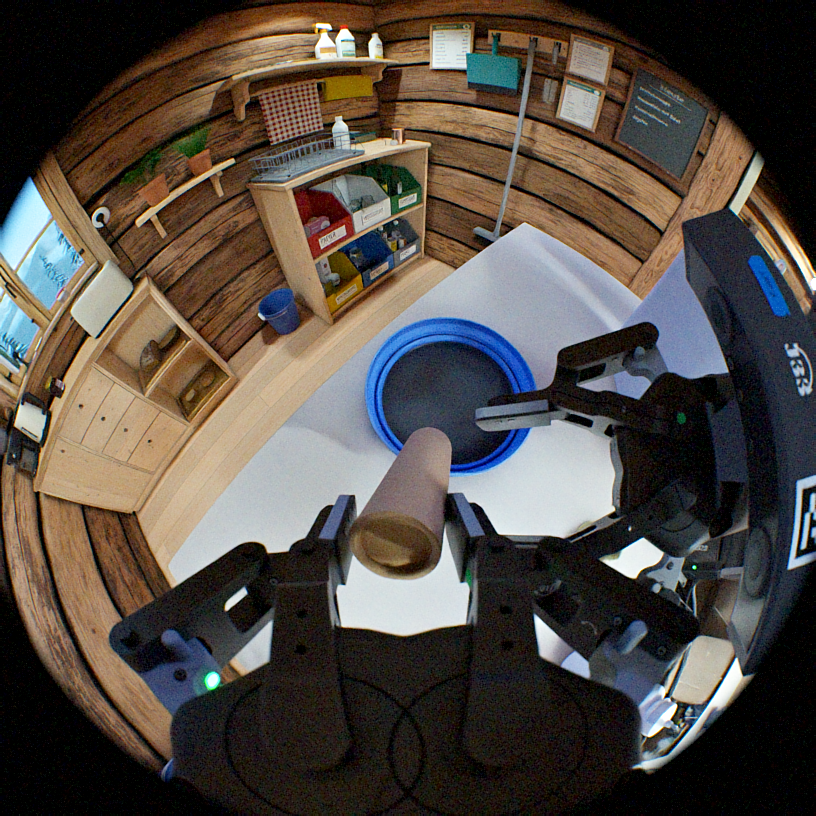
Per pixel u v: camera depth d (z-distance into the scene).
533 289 0.358
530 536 0.106
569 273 0.383
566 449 0.260
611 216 0.680
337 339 1.445
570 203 0.784
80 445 0.523
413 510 0.086
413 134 0.912
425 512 0.088
